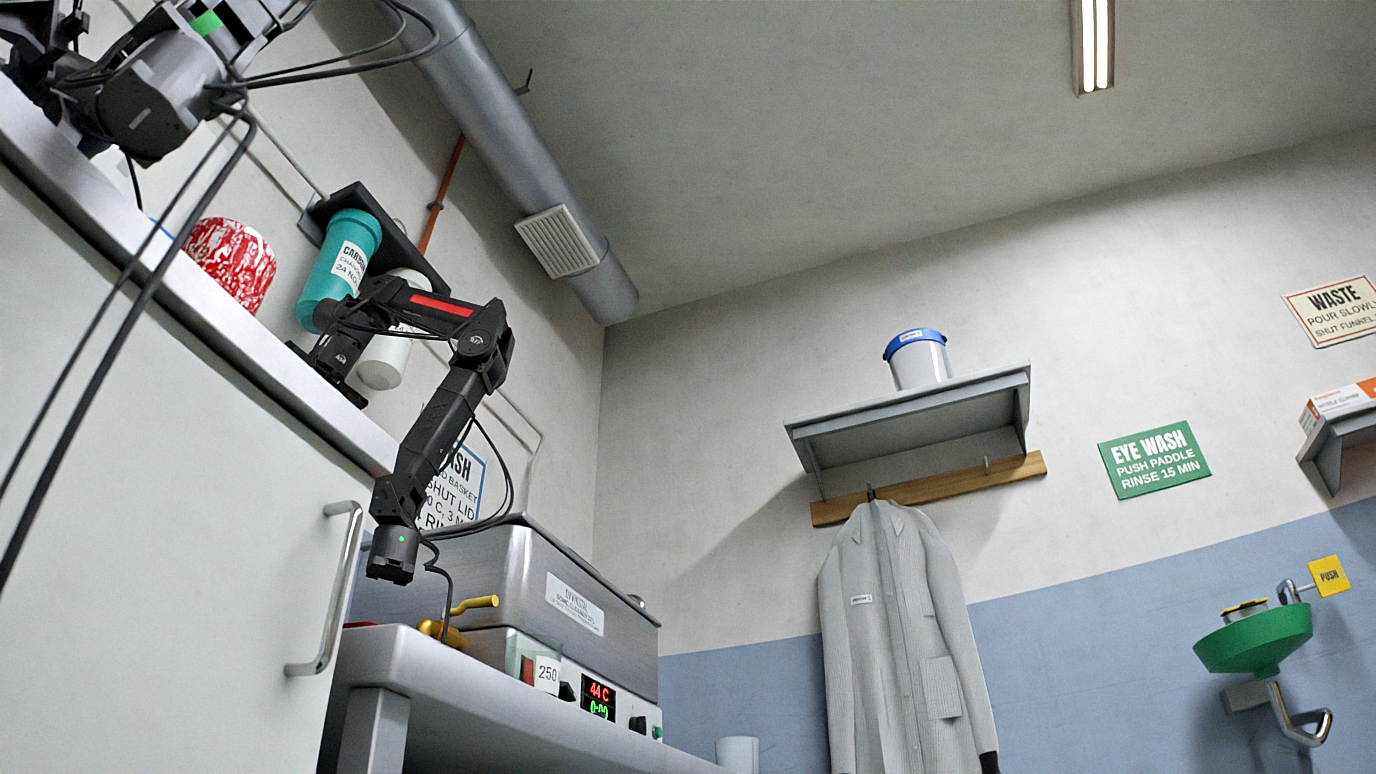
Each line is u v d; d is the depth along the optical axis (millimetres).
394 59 458
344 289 1357
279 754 409
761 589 2129
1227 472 1741
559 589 1114
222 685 386
